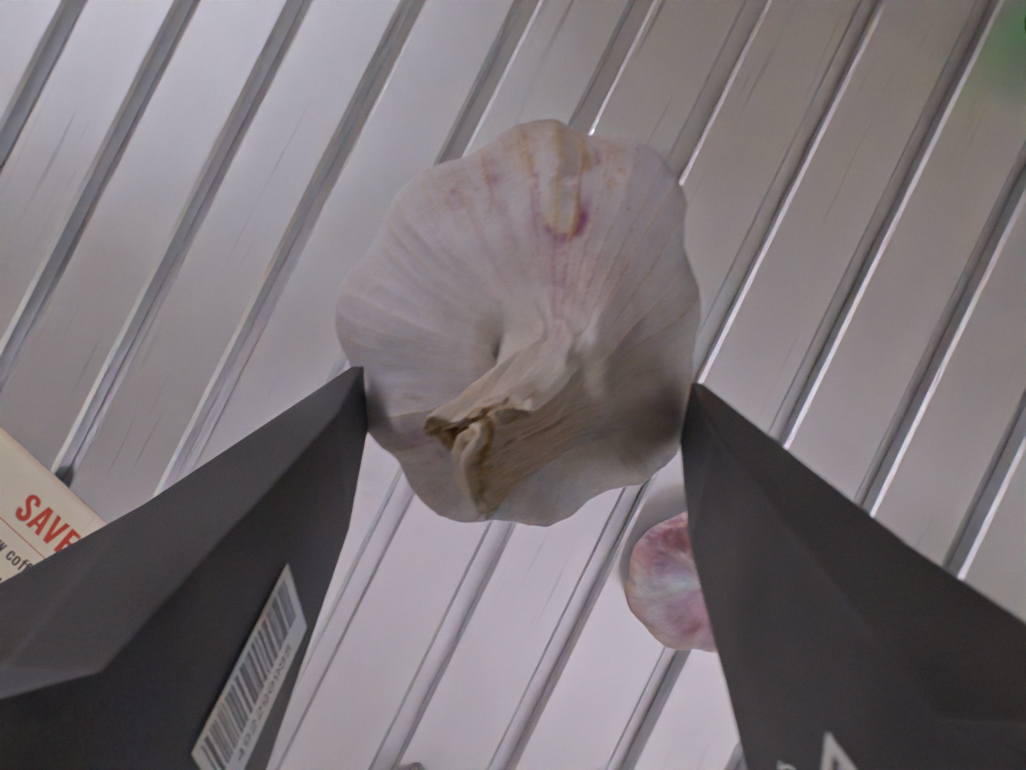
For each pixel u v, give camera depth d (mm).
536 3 342
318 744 322
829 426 322
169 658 60
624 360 94
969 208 324
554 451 82
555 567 322
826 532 70
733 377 324
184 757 64
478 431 65
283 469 77
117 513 326
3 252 330
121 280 329
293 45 330
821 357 331
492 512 74
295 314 327
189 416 326
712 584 91
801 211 325
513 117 328
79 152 330
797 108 327
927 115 338
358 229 328
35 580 60
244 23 331
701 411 96
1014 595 319
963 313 326
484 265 93
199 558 63
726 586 87
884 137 326
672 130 327
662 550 288
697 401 98
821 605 66
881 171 325
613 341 93
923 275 324
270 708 81
